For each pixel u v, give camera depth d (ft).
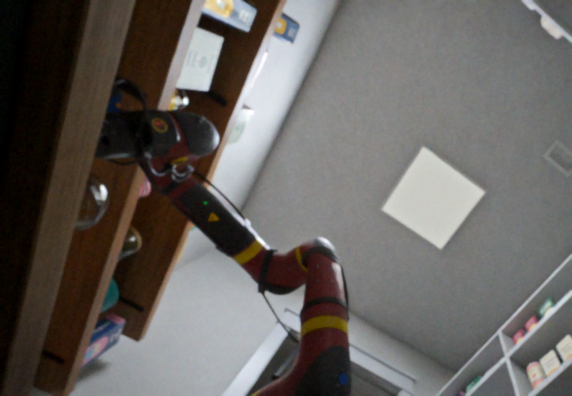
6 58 0.838
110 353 5.092
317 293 2.432
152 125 1.837
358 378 8.122
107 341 4.393
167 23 2.479
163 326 5.915
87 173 1.112
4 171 0.997
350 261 8.886
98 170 2.935
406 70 7.061
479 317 9.468
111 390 4.739
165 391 5.137
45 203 1.040
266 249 2.907
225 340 6.433
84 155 1.063
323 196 8.202
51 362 3.843
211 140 2.281
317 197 8.216
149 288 4.712
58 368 3.877
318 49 6.912
